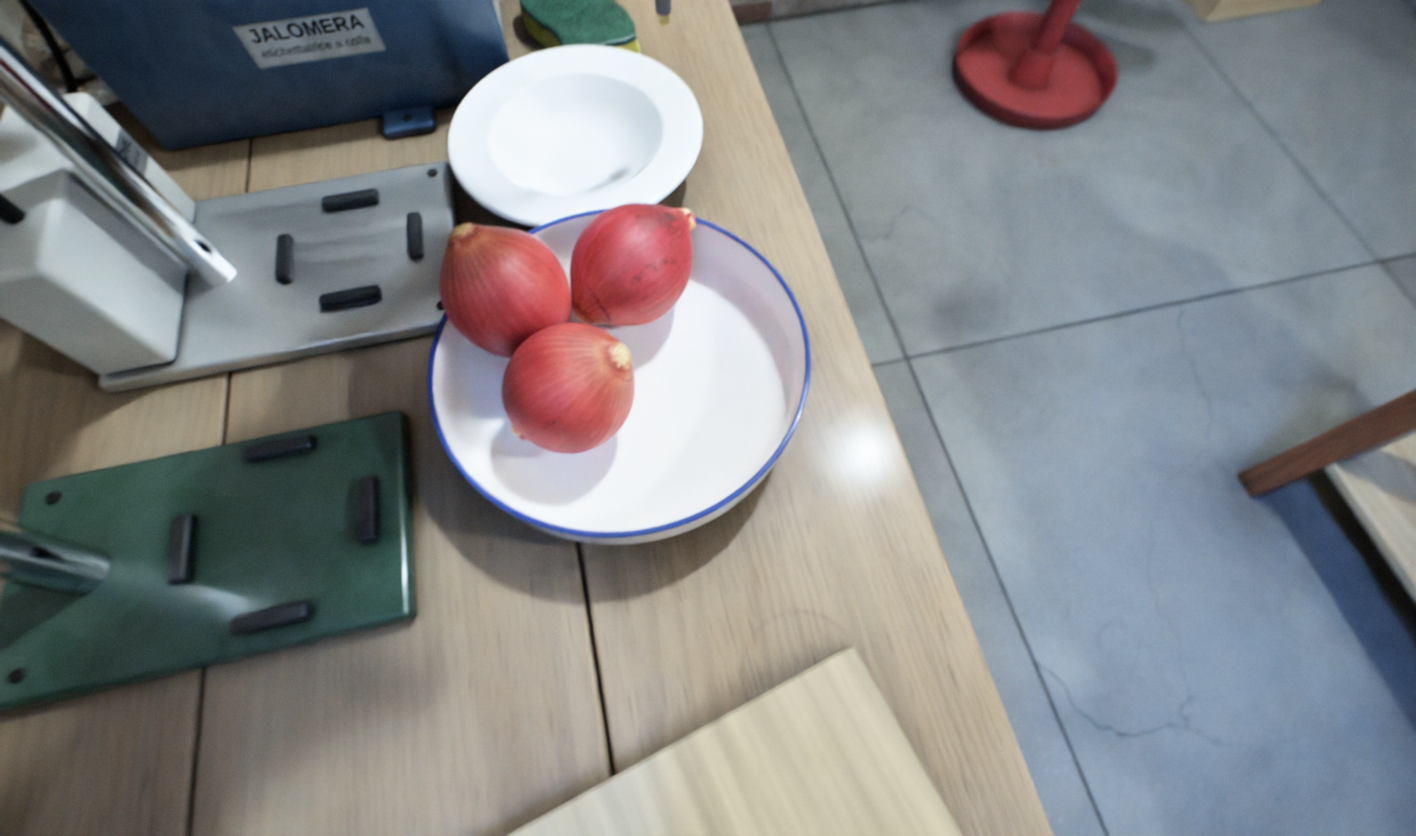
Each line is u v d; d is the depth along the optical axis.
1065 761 1.130
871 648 0.349
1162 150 1.747
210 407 0.411
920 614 0.356
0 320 0.439
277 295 0.432
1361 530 1.304
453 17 0.462
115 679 0.330
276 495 0.371
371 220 0.460
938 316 1.521
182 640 0.338
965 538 1.297
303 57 0.463
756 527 0.377
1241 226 1.635
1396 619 1.230
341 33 0.455
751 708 0.322
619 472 0.380
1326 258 1.592
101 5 0.409
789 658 0.347
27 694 0.327
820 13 2.003
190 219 0.452
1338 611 1.237
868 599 0.360
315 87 0.484
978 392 1.436
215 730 0.332
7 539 0.302
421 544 0.373
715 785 0.308
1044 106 1.810
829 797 0.306
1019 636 1.218
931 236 1.623
